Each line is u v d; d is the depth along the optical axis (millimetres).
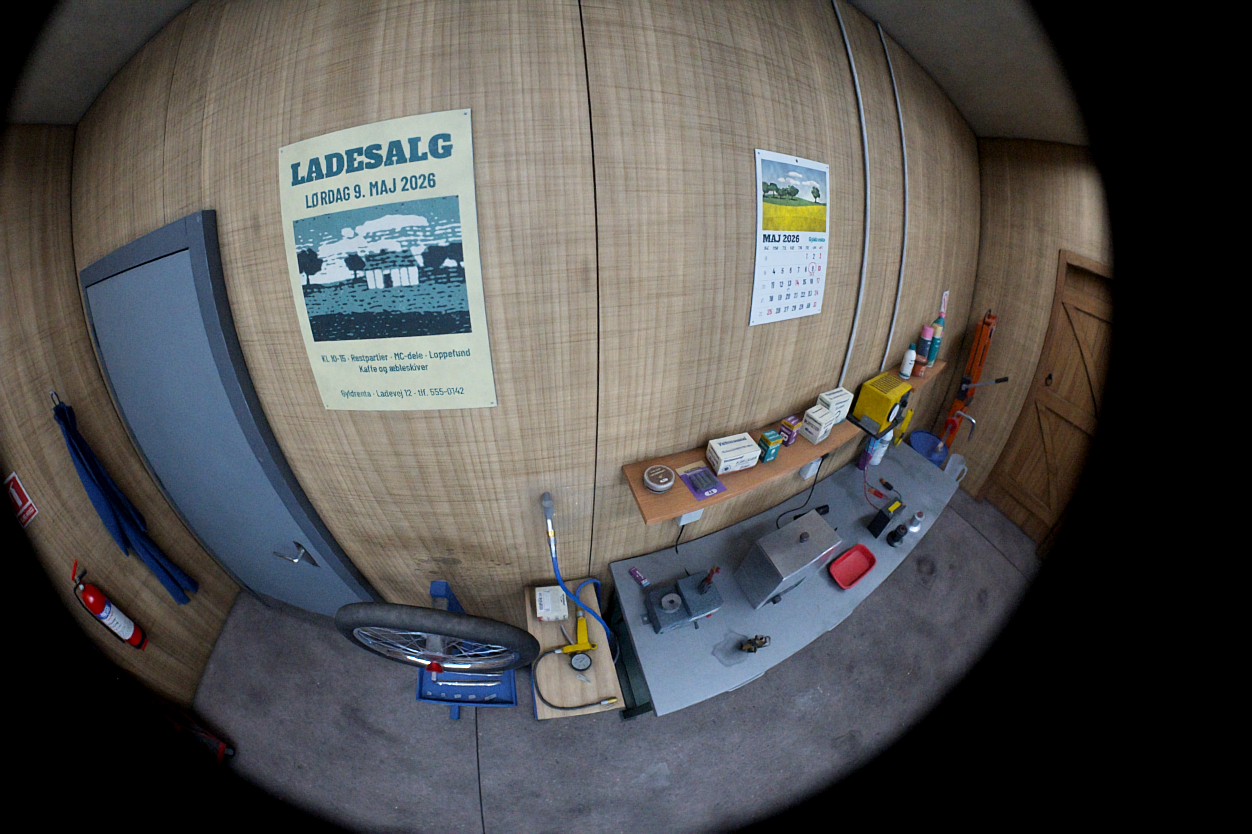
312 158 496
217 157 454
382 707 521
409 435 664
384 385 623
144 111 344
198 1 285
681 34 509
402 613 418
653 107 548
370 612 408
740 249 639
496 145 541
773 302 678
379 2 430
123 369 468
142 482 561
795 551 549
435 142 523
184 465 582
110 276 405
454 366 628
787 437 678
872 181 640
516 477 722
